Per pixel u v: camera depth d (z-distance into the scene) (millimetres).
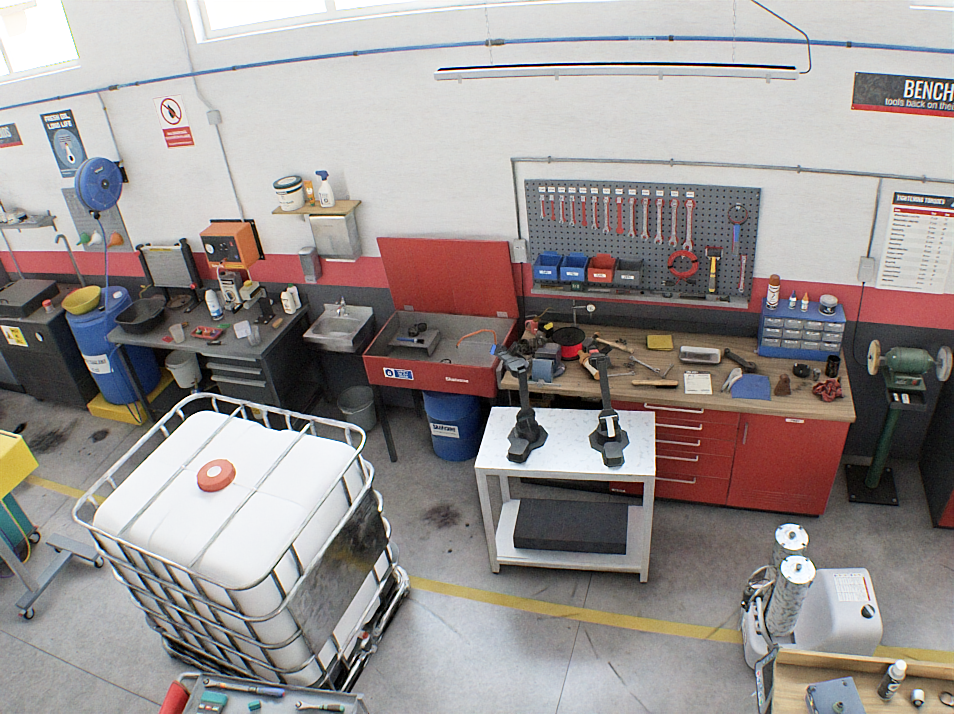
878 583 3456
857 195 3370
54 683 3416
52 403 5883
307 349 5154
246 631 2822
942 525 3661
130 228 5141
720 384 3696
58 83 4521
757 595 2941
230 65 4050
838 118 3183
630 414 3614
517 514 3944
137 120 4508
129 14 4024
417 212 4283
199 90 4221
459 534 4186
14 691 3371
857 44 2899
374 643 3538
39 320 5180
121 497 3049
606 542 3695
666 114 3471
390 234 4439
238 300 4985
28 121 4827
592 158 3741
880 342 3796
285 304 4850
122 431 5410
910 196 3254
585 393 3790
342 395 5113
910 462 4166
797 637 3080
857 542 3716
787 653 2291
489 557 4011
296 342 5001
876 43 2912
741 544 3850
